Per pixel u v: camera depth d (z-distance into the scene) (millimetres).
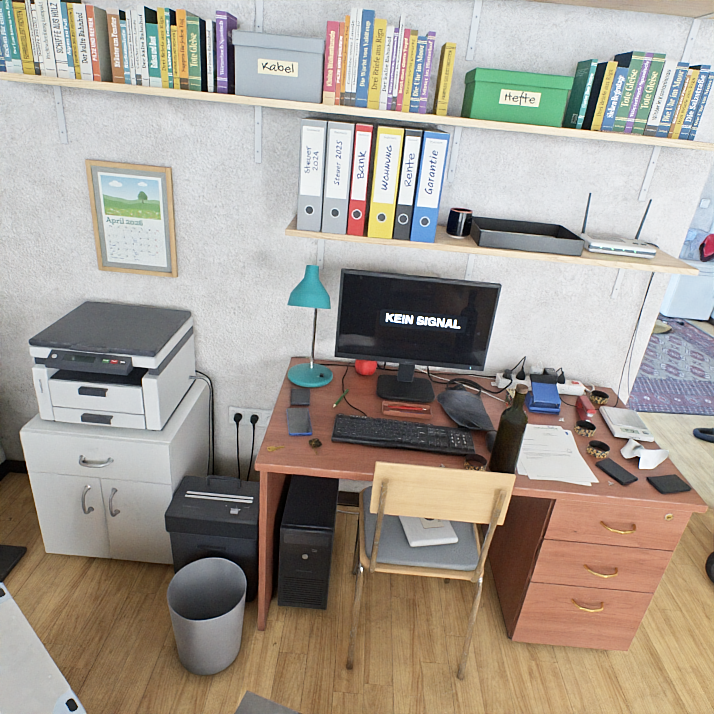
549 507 1592
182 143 1827
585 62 1545
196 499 1827
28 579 1943
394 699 1670
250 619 1877
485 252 1651
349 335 1854
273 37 1436
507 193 1861
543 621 1773
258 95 1500
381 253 1967
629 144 1780
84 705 1571
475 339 1844
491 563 2124
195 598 1790
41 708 869
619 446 1747
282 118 1782
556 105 1488
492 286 1761
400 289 1776
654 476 1593
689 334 4972
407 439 1630
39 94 1776
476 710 1662
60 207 1935
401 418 1782
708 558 2194
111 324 1841
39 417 1838
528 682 1760
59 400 1760
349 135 1521
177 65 1554
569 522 1588
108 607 1869
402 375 1974
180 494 1843
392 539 1673
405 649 1827
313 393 1879
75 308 1940
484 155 1810
